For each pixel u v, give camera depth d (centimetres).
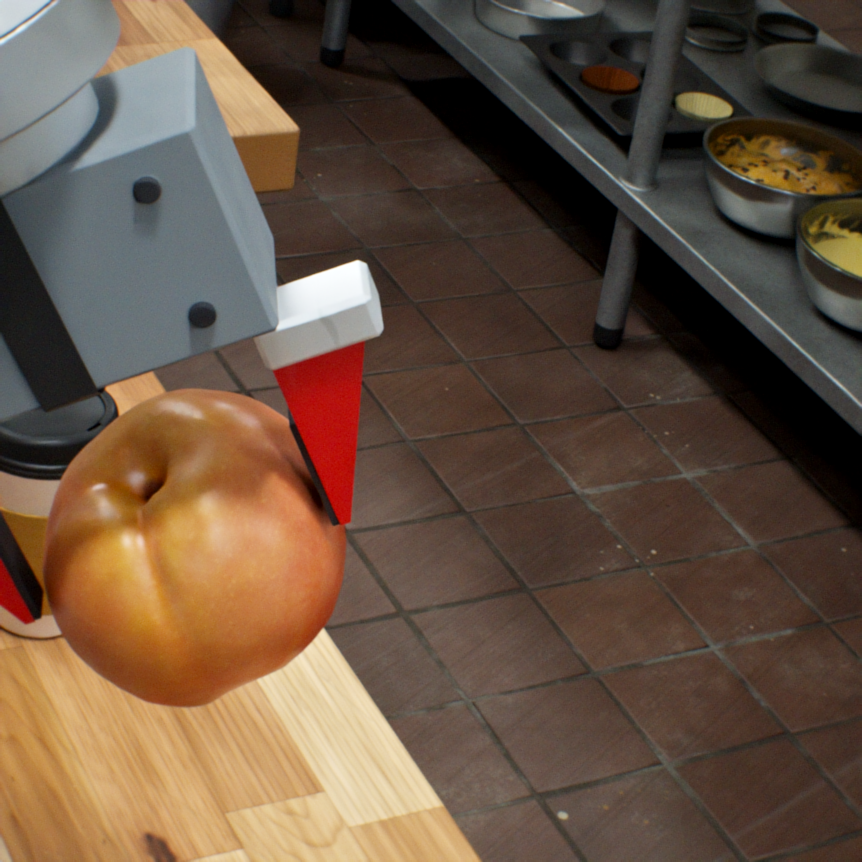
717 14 348.5
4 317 48.4
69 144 47.1
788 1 430.7
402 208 331.3
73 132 47.2
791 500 277.5
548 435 282.8
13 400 49.9
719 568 262.7
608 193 293.1
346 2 365.7
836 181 289.7
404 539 259.2
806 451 288.0
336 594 56.2
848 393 251.9
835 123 317.8
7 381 49.6
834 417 296.3
